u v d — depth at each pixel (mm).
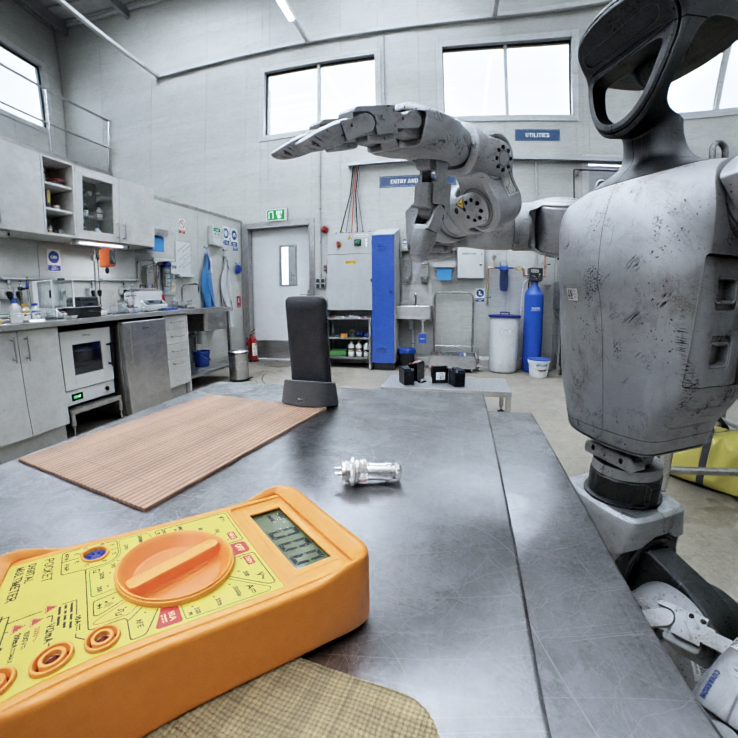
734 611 327
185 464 311
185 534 161
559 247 468
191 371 4510
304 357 495
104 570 134
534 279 5012
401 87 5207
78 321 2628
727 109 4309
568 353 451
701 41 327
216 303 5626
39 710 86
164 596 127
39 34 6094
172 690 106
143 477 283
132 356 3152
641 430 354
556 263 5093
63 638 103
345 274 5675
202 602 123
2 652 98
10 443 2172
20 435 2236
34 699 86
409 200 5503
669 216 302
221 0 5516
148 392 3406
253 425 414
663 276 311
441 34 4929
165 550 154
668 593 336
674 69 307
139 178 6423
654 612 271
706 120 4387
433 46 4988
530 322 5116
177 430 394
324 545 161
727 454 1742
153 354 3457
